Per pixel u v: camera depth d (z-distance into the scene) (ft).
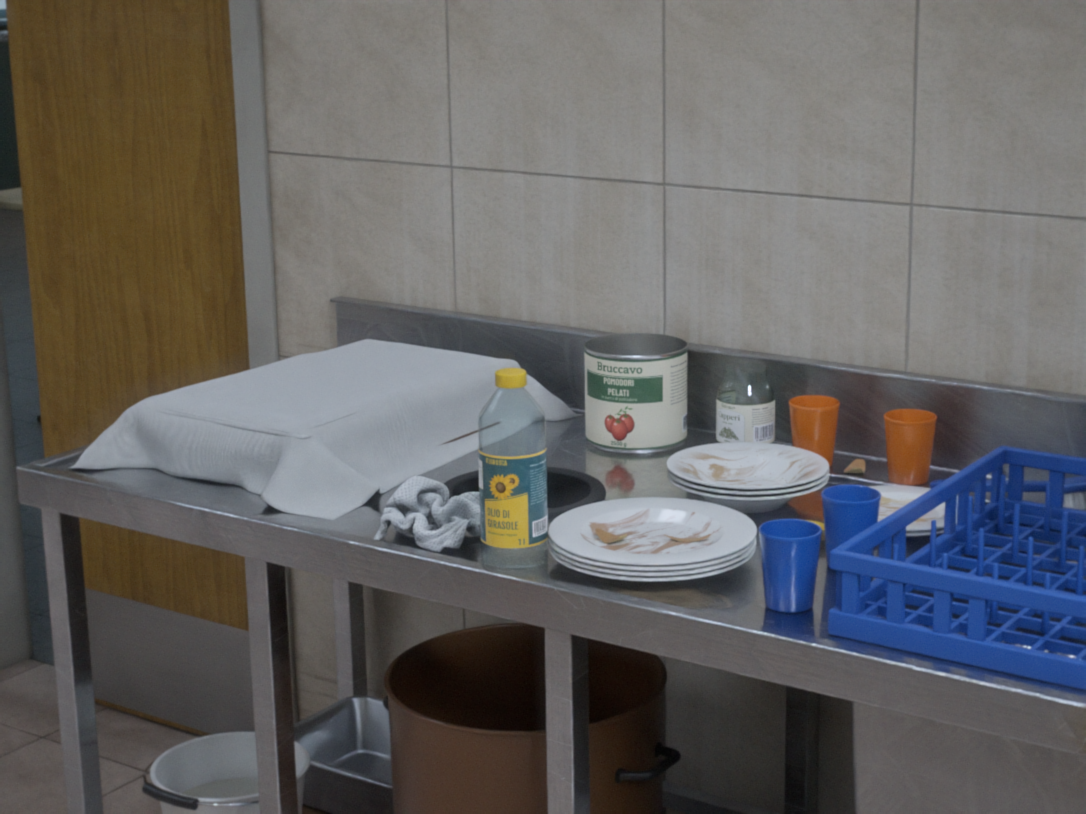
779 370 9.651
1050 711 6.588
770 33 9.343
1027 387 8.994
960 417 9.151
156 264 12.511
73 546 9.596
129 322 12.774
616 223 10.083
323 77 10.987
